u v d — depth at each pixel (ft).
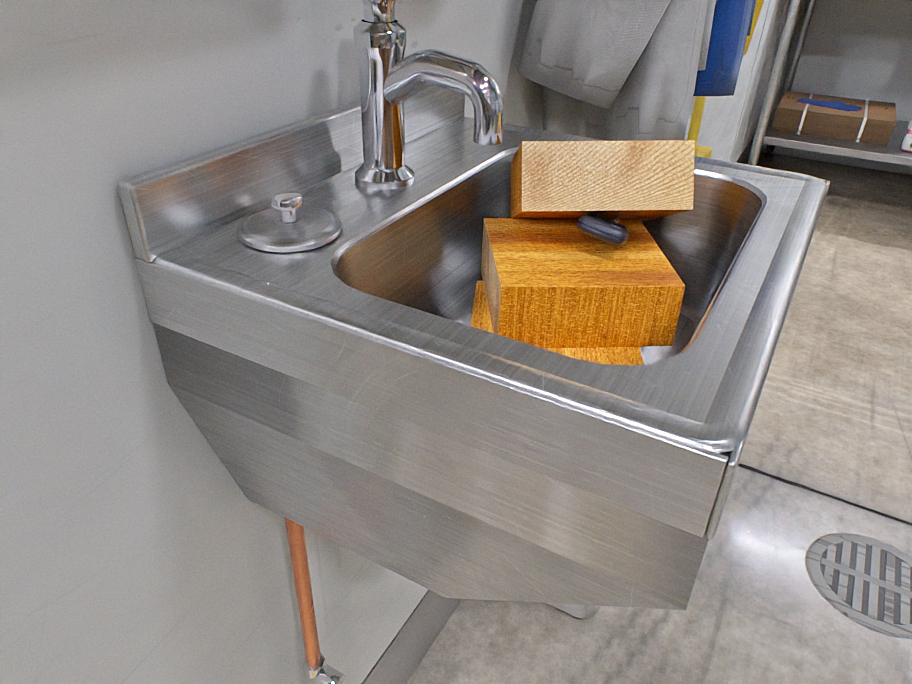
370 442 1.310
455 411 1.146
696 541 1.030
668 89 2.652
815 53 10.628
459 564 1.483
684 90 2.699
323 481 1.535
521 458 1.121
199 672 2.022
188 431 1.695
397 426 1.249
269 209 1.571
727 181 1.894
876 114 9.322
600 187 1.585
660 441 0.970
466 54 2.346
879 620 4.045
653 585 1.116
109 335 1.417
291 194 1.468
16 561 1.382
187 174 1.403
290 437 1.437
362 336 1.175
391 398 1.211
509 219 1.839
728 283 1.359
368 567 2.834
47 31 1.147
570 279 1.542
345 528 1.707
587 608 3.920
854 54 10.398
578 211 1.616
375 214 1.612
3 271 1.194
